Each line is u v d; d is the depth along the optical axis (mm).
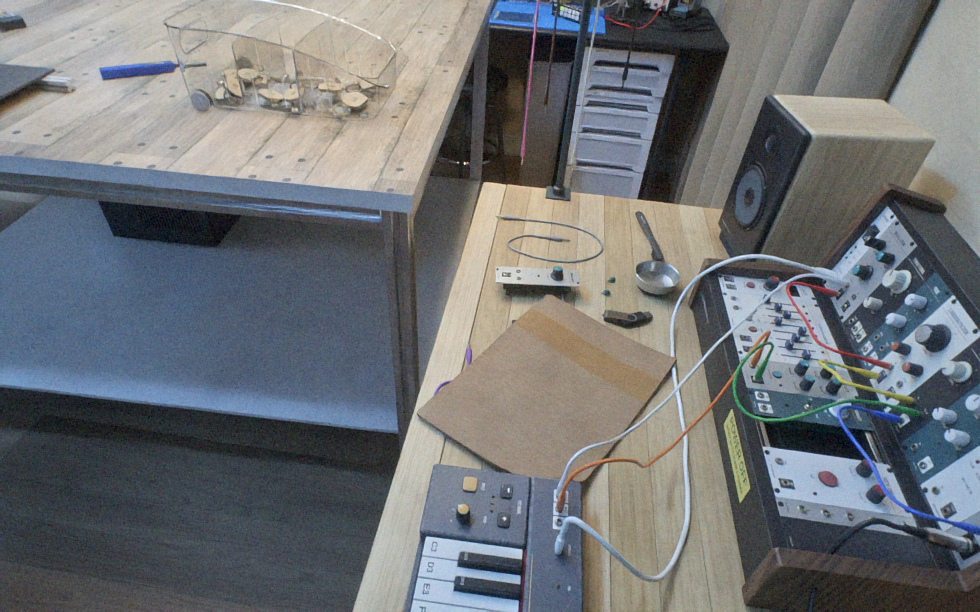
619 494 643
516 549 550
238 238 1840
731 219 981
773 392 670
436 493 588
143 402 1343
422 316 1607
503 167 2550
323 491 1448
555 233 1031
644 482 656
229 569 1292
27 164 880
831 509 559
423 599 511
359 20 1485
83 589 1244
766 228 876
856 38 1039
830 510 558
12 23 1288
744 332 745
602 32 1971
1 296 1581
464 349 801
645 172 2823
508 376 753
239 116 1016
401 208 861
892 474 593
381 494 1450
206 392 1367
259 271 1720
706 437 709
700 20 2166
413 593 531
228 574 1284
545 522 570
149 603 1229
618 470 667
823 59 1212
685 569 583
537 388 742
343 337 1529
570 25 2015
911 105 980
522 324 818
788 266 831
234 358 1453
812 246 897
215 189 874
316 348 1494
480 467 660
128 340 1481
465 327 835
